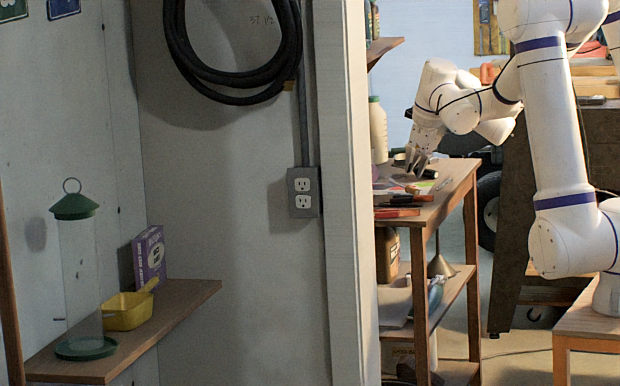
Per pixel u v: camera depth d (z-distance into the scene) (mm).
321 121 3459
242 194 3572
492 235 7081
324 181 3490
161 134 3595
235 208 3585
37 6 3110
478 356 5417
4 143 2985
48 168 3165
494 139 4910
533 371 5574
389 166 5265
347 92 3434
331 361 3587
